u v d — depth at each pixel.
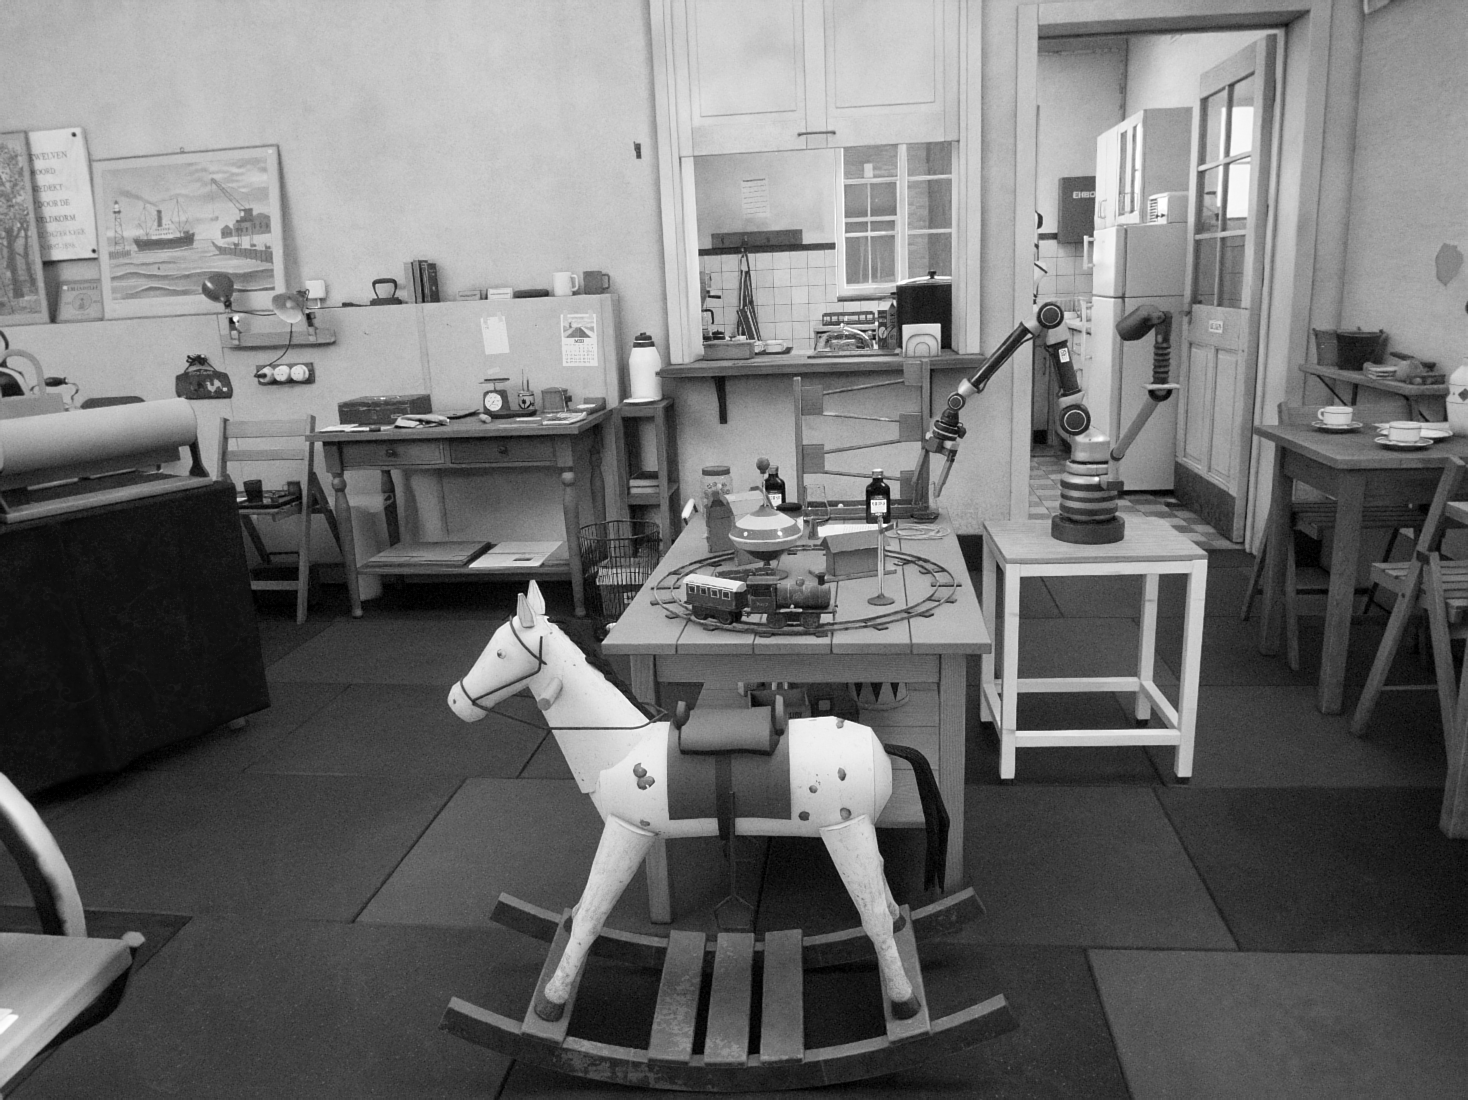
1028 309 4.203
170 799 2.737
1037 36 3.946
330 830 2.545
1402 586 2.528
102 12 4.344
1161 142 5.861
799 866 2.301
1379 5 3.637
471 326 4.383
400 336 4.430
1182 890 2.138
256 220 4.449
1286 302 4.125
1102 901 2.116
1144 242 5.450
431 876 2.324
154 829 2.581
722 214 7.990
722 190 7.945
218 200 4.459
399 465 4.032
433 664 3.665
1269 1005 1.789
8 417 2.945
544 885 2.271
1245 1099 1.588
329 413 4.557
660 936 2.088
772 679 1.960
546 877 2.302
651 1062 1.645
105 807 2.705
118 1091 1.705
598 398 4.274
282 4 4.251
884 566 2.268
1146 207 5.959
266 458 4.290
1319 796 2.480
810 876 2.261
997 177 4.101
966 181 4.074
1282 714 2.941
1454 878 2.120
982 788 2.610
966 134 4.029
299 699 3.396
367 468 4.050
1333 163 3.940
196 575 2.938
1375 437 2.987
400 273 4.482
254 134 4.402
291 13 4.256
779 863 2.317
